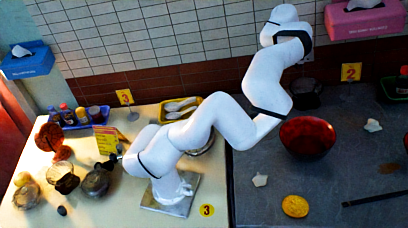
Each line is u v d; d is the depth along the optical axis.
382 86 1.418
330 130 1.301
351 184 1.228
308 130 1.374
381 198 1.165
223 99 0.967
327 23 1.321
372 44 1.425
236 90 1.678
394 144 1.286
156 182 1.293
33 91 1.884
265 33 1.169
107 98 1.838
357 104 1.440
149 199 1.385
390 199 1.162
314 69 1.540
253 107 1.004
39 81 1.830
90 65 1.709
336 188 1.232
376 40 1.411
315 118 1.341
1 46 1.714
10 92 1.862
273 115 0.982
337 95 1.496
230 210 2.046
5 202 1.586
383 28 1.248
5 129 2.063
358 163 1.272
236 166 1.393
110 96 1.825
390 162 1.245
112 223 1.370
